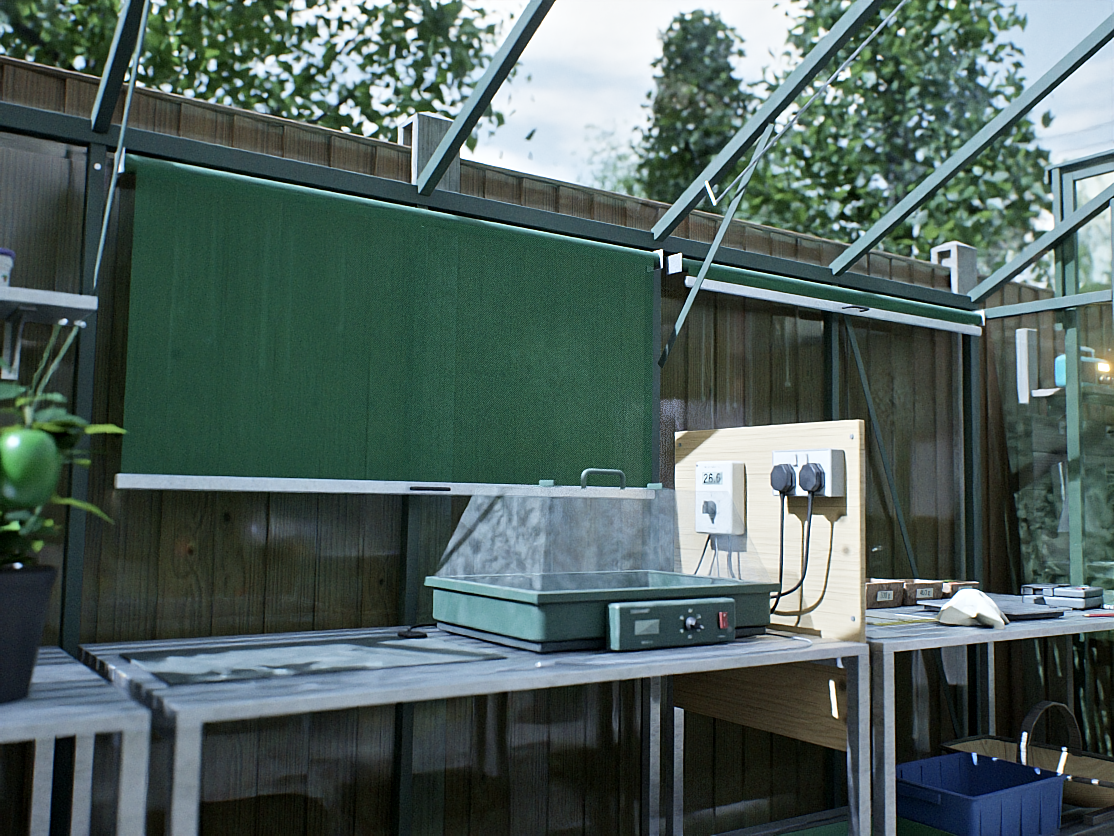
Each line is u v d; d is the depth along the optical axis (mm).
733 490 2150
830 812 2578
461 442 2129
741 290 2590
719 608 1822
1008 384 3491
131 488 1767
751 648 1794
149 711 1321
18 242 1851
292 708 1284
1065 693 3224
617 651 1729
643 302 2419
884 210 7368
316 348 1969
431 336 2106
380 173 2250
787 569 2062
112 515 1907
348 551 2163
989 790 2609
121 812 1168
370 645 1721
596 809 2464
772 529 2102
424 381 2091
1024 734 2606
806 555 1959
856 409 3064
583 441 2299
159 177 1827
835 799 2743
